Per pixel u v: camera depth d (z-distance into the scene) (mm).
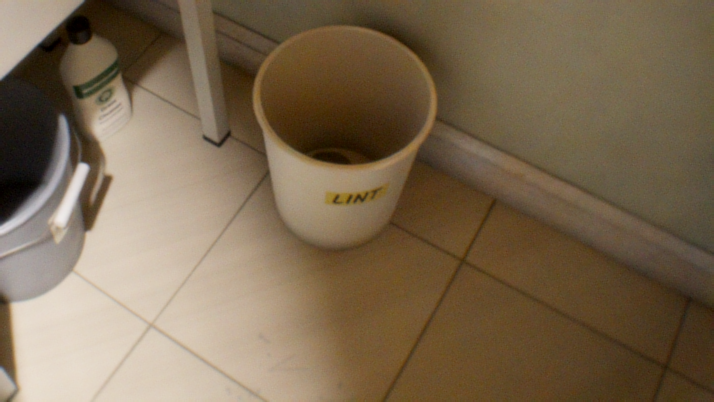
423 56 1104
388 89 1131
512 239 1164
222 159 1280
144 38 1456
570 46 929
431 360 1053
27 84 1073
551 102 1013
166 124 1329
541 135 1067
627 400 995
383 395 1026
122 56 1430
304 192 1035
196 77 1166
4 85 1092
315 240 1148
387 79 1120
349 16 1141
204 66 1127
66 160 994
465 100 1114
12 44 715
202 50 1097
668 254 1049
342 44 1109
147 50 1437
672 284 1084
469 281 1125
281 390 1037
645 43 857
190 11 1041
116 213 1224
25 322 1112
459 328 1080
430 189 1227
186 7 1039
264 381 1046
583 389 1011
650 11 824
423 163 1259
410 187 1231
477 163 1172
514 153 1127
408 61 1061
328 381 1042
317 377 1046
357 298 1118
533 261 1139
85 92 1204
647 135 947
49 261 1074
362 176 967
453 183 1232
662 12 815
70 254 1126
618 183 1036
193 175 1263
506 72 1026
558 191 1108
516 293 1108
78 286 1146
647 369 1020
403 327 1086
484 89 1074
